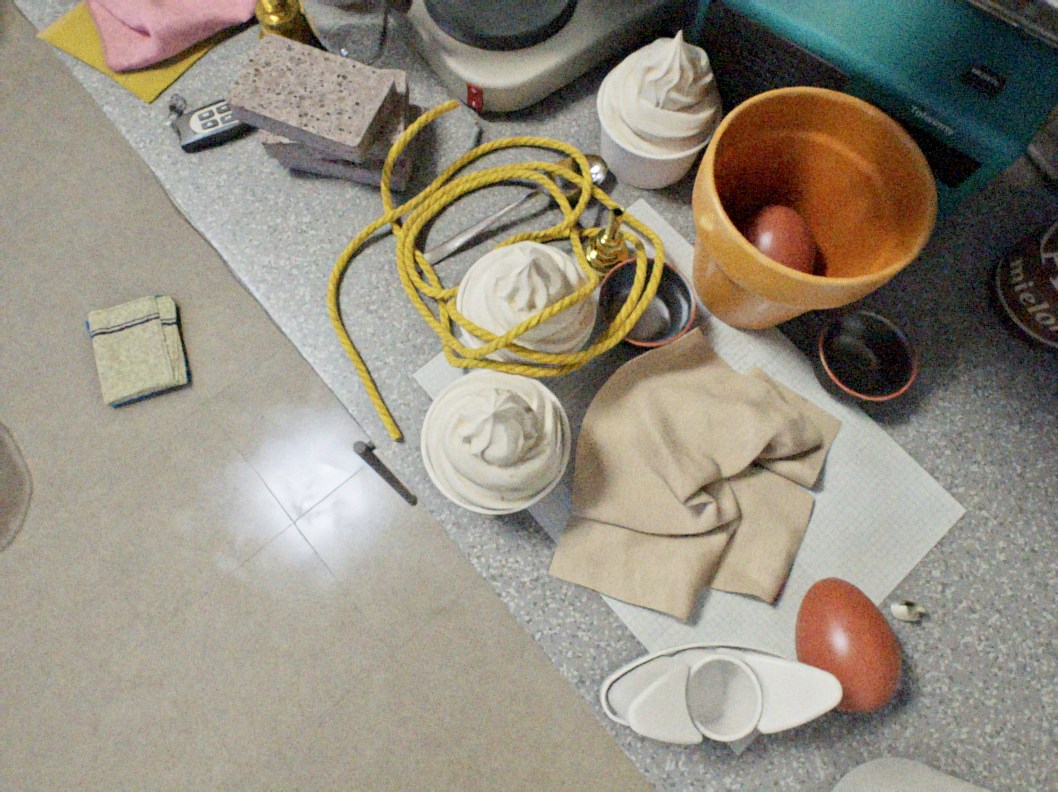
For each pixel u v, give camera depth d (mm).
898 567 457
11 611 1280
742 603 447
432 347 498
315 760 1217
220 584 1305
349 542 1336
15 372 1425
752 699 381
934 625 447
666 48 450
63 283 1491
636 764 418
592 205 539
